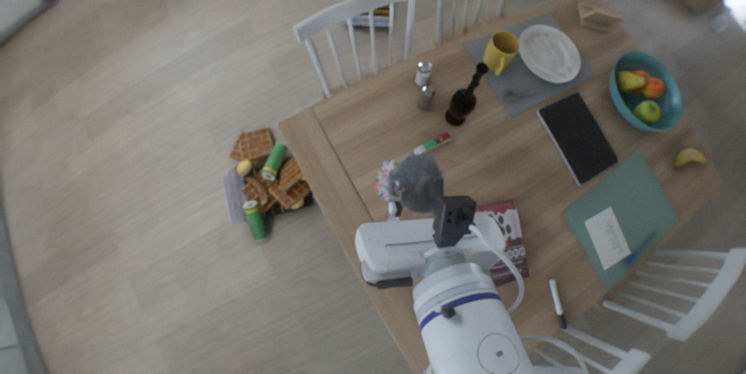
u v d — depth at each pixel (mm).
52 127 1657
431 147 832
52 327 1415
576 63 892
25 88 1720
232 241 1538
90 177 1594
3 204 1552
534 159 850
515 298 779
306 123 864
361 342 1453
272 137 1643
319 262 1524
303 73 1715
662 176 846
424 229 435
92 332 1422
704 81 1769
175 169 1606
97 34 1794
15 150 1626
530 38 912
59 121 1665
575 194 832
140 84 1709
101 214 1553
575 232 808
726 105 1738
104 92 1701
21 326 1357
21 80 1734
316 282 1506
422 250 412
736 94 1761
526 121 872
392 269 387
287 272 1513
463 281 343
